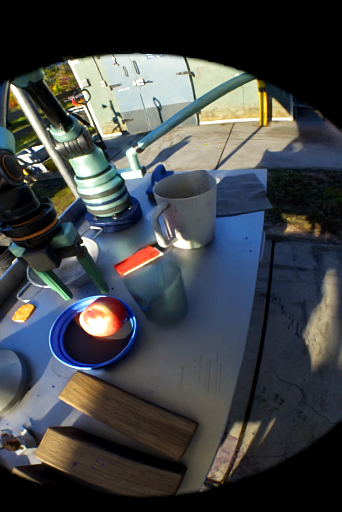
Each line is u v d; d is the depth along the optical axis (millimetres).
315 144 2454
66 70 10231
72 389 340
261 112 3007
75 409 380
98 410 310
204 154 2849
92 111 4179
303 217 1666
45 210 274
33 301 588
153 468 244
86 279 549
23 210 240
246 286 465
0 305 604
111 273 588
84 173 577
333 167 2039
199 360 389
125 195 660
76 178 608
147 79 3283
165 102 3579
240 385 1037
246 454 828
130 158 578
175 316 459
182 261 556
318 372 974
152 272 555
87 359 439
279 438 835
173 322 451
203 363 384
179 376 379
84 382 344
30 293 612
